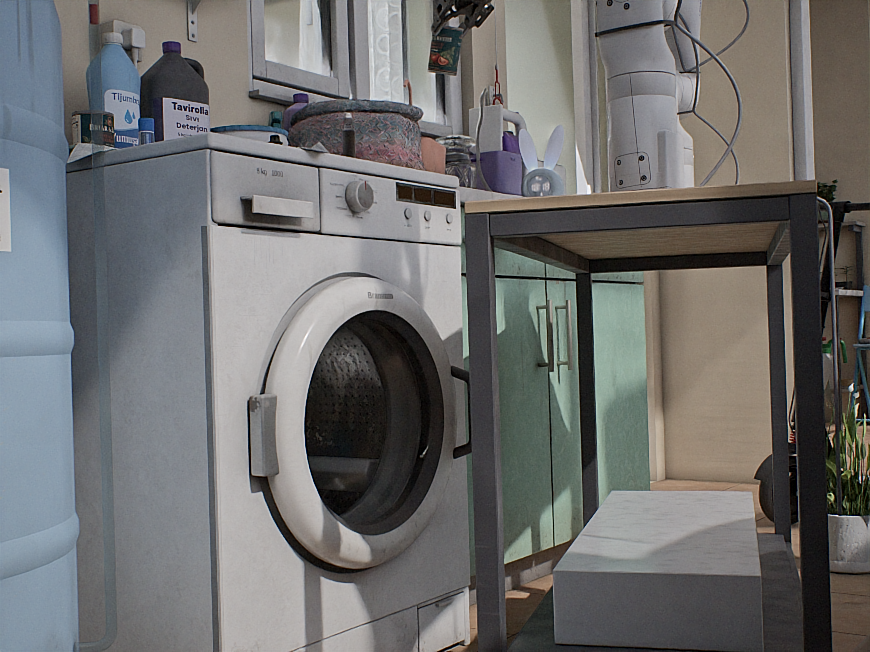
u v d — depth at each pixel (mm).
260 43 2482
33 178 1253
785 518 2184
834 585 2372
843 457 2491
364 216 1712
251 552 1496
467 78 3124
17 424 1210
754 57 3913
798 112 3875
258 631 1503
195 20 2248
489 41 3189
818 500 1247
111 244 1570
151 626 1531
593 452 2284
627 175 1438
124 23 2047
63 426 1318
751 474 3939
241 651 1475
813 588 1249
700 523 1775
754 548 1563
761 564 1918
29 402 1232
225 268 1471
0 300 1192
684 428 4083
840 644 1936
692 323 4059
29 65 1253
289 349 1526
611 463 2717
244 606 1482
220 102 2304
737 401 3965
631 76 1434
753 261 2201
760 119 3903
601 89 4260
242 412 1489
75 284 1618
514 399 2345
